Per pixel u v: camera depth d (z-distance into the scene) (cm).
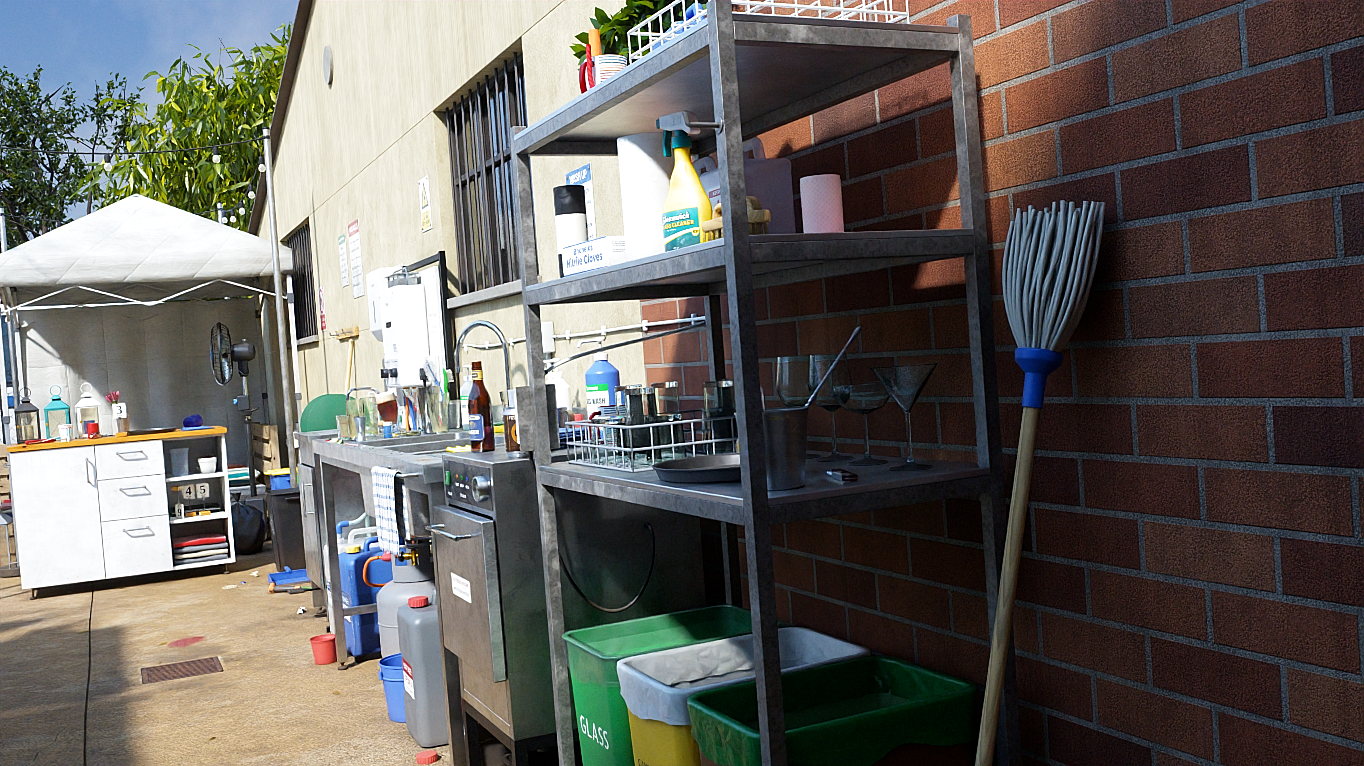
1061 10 184.2
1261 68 153.6
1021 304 180.3
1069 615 192.8
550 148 261.9
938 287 216.6
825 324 250.9
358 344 694.9
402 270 562.2
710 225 193.8
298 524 715.9
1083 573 189.3
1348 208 144.3
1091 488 186.5
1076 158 184.0
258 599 640.1
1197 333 166.1
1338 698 150.3
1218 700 167.3
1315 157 147.7
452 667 317.1
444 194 516.0
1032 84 191.2
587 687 249.2
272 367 1045.5
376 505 341.9
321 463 471.5
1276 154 152.6
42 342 974.7
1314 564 152.2
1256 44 153.9
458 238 517.3
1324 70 145.6
